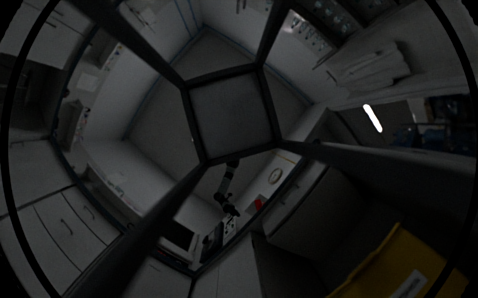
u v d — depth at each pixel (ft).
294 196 1.707
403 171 0.297
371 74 2.889
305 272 1.623
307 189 1.573
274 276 1.257
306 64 5.156
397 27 1.215
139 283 1.270
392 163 0.363
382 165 0.400
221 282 1.489
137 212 3.675
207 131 1.957
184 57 7.471
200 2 4.679
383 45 1.950
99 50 2.607
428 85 1.228
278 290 1.046
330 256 1.764
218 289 1.396
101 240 1.390
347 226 1.677
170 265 2.056
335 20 2.275
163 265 1.929
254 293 0.981
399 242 0.495
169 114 7.894
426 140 6.892
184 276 1.995
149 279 1.467
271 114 1.887
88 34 1.244
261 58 1.509
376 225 1.417
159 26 4.222
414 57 1.358
